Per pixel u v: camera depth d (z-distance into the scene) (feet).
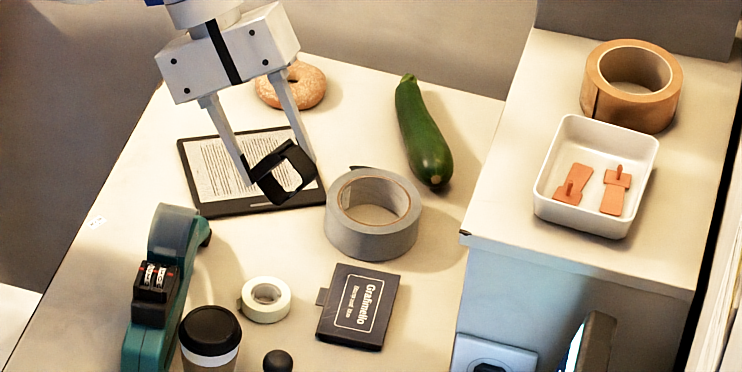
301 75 8.507
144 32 9.053
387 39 8.711
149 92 9.287
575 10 7.142
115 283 7.664
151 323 7.127
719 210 7.201
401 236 7.810
